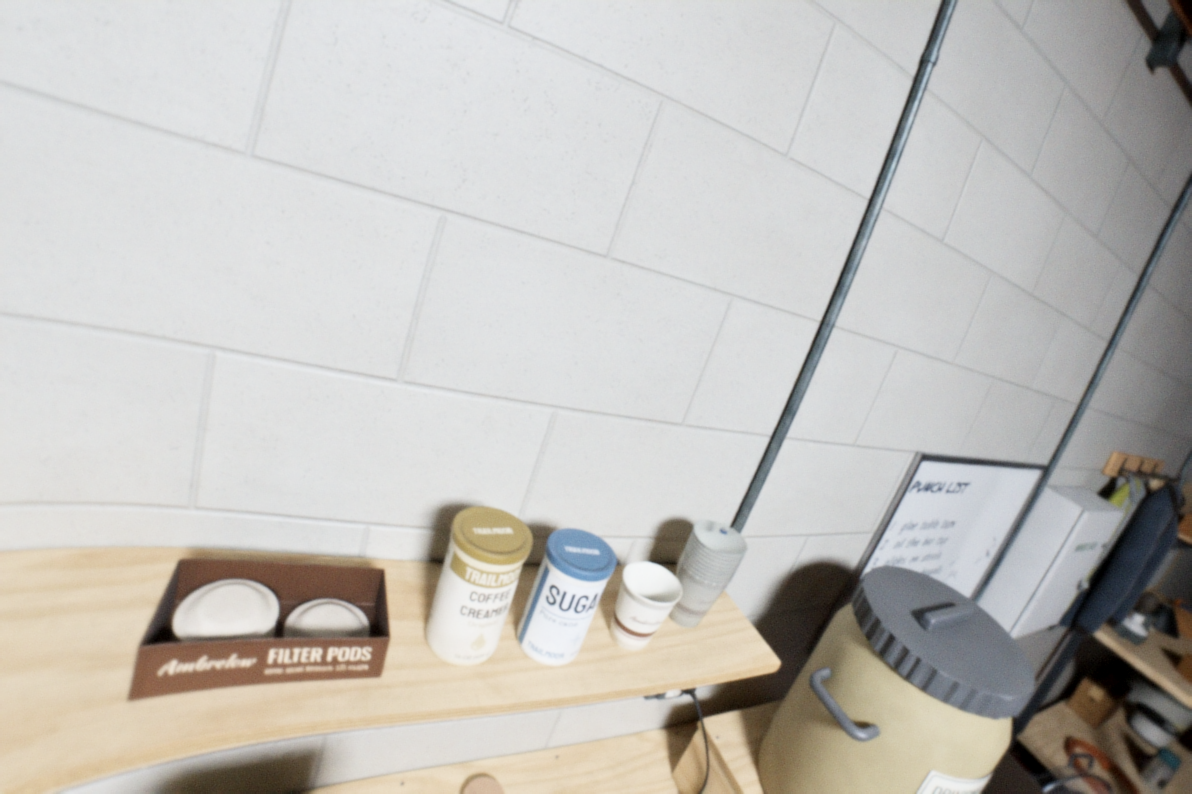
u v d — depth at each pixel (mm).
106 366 497
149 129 454
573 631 629
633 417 799
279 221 528
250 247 523
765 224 786
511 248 645
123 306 488
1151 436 1964
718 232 758
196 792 697
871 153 828
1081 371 1441
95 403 503
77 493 521
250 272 530
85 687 431
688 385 822
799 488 1019
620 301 729
